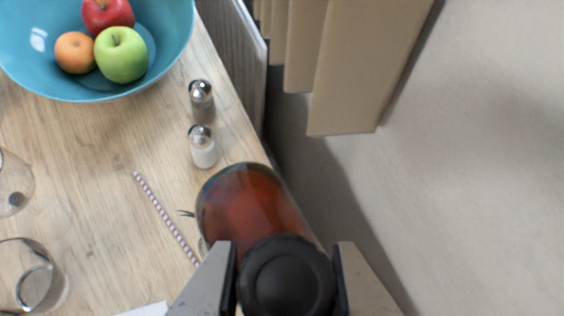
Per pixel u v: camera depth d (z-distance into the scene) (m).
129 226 0.655
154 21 0.762
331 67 0.459
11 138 0.696
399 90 0.551
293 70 0.572
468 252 0.543
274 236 0.155
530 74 0.360
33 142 0.696
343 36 0.415
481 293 0.550
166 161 0.696
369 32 0.414
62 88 0.691
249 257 0.148
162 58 0.732
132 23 0.736
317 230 1.183
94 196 0.669
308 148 0.987
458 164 0.495
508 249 0.469
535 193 0.403
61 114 0.716
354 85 0.493
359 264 0.157
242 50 0.967
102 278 0.626
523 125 0.387
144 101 0.732
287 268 0.146
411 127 0.557
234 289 0.162
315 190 1.059
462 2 0.399
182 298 0.143
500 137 0.418
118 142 0.703
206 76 0.756
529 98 0.370
